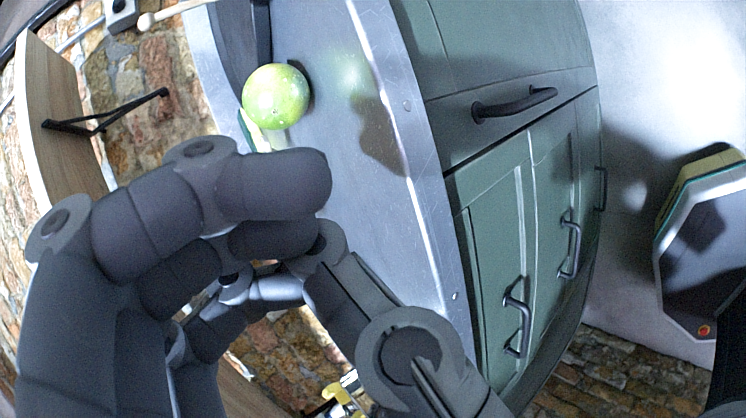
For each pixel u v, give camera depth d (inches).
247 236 2.12
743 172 5.96
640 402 20.48
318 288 2.31
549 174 13.03
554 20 12.02
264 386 27.89
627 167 23.67
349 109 6.31
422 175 6.04
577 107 14.69
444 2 6.68
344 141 7.42
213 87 17.70
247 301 2.44
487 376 13.96
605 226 29.94
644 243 24.74
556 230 15.38
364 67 4.97
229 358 24.80
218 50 14.58
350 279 2.41
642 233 24.66
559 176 14.16
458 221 8.34
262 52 7.93
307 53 6.47
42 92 4.86
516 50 9.41
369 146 6.46
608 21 16.21
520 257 12.42
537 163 11.28
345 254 2.58
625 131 21.91
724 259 9.11
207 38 16.03
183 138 19.11
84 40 9.23
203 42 15.95
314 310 2.36
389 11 4.66
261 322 26.47
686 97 12.48
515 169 10.38
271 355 27.89
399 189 6.35
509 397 19.38
